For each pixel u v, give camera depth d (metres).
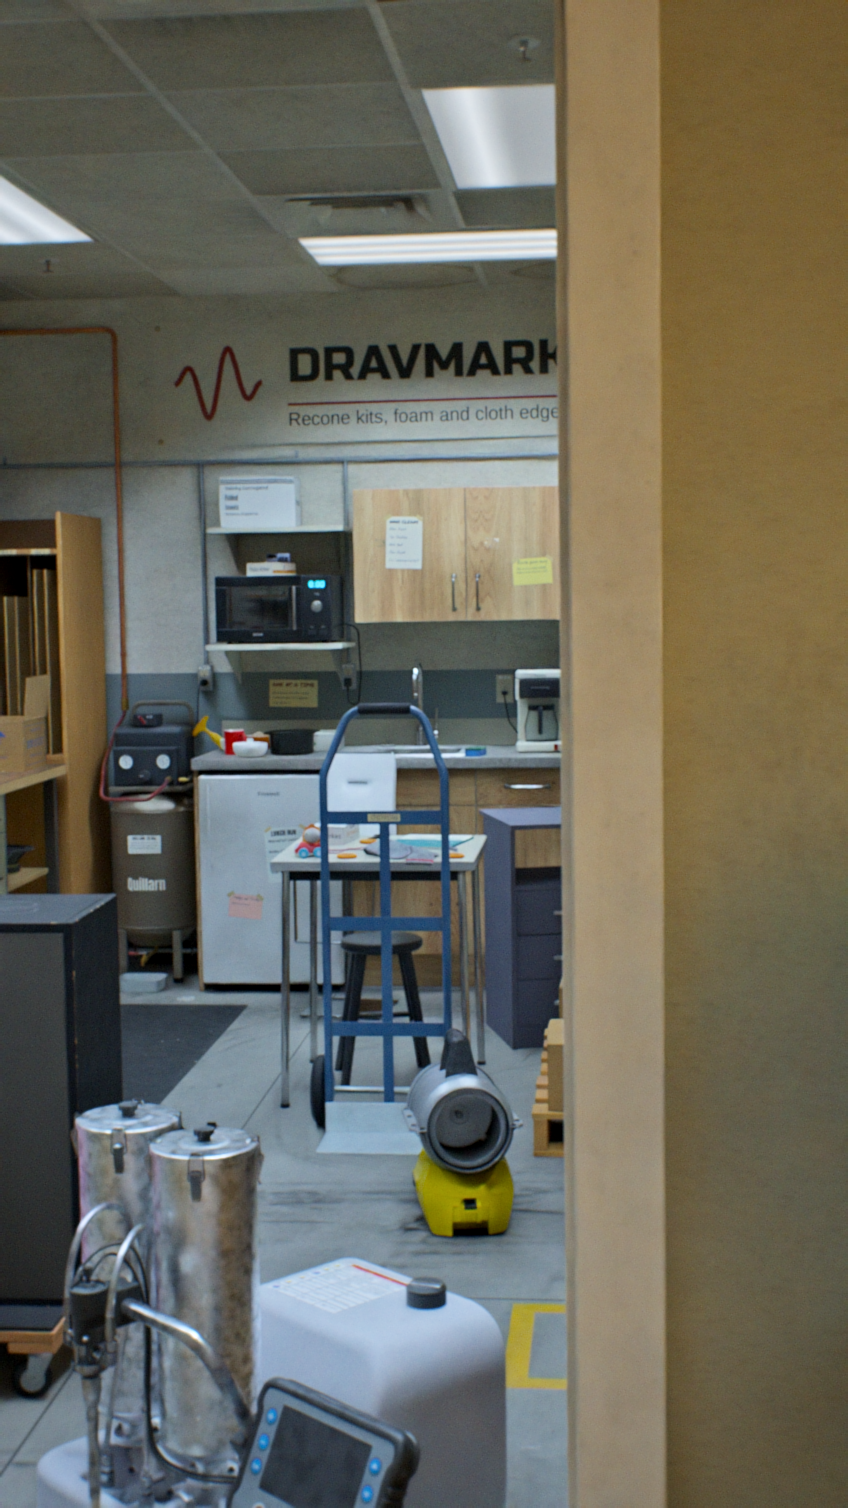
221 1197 2.712
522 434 7.649
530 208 6.113
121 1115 2.913
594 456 1.418
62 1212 3.663
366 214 6.212
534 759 7.160
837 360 1.408
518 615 7.420
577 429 1.418
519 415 7.644
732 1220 1.470
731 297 1.412
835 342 1.408
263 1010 7.050
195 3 3.983
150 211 6.065
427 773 7.246
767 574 1.427
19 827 7.372
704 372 1.419
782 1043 1.455
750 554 1.427
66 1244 3.668
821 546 1.421
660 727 1.430
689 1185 1.471
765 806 1.441
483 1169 4.482
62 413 7.839
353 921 5.349
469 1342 3.022
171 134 5.082
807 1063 1.454
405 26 4.160
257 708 7.861
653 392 1.410
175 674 7.883
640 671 1.428
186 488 7.814
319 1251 4.424
